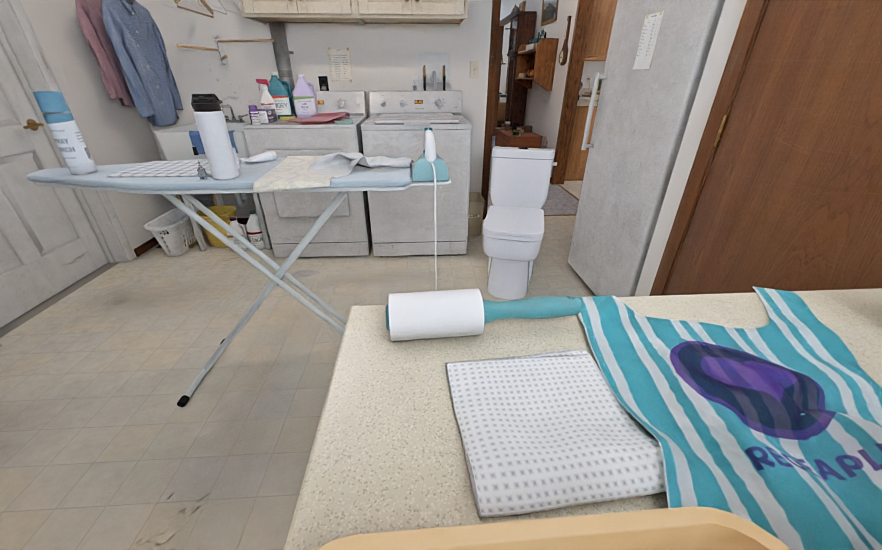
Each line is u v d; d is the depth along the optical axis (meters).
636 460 0.257
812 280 0.896
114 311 2.056
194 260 2.627
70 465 1.241
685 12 1.313
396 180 1.086
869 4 0.769
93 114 2.353
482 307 0.383
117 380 1.589
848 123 0.812
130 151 2.648
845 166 0.820
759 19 1.010
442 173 1.129
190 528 1.068
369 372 0.359
